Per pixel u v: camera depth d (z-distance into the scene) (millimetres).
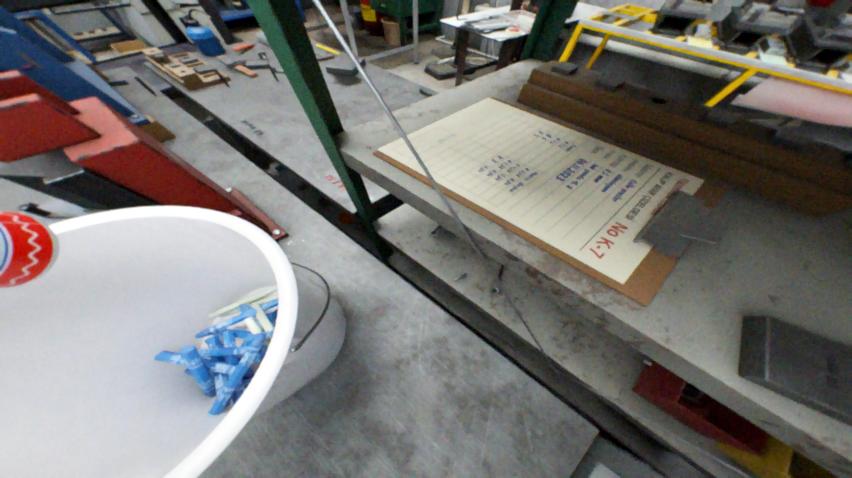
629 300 198
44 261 116
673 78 2145
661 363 198
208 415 289
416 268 805
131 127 293
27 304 220
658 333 184
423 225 557
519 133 316
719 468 340
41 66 468
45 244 115
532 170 277
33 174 263
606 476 346
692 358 175
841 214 257
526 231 230
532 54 451
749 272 215
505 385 363
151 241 254
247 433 325
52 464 186
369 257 476
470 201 249
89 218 213
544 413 346
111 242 237
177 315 345
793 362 162
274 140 668
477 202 248
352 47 2185
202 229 244
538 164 283
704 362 174
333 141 281
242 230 212
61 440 204
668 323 189
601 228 234
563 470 313
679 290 204
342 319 383
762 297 203
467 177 268
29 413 206
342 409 342
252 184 575
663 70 2147
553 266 213
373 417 338
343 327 382
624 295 200
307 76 239
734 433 329
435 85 2480
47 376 228
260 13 177
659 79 2206
